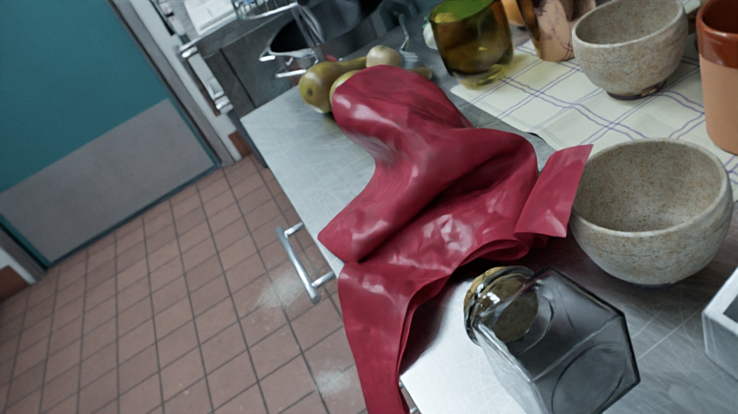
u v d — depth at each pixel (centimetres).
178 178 286.4
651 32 51.7
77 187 269.4
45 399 202.3
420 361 38.1
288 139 72.2
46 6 234.8
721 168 31.8
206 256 232.6
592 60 47.9
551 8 55.8
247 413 160.7
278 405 158.5
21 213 264.7
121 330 216.3
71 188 268.6
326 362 163.6
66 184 267.0
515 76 61.5
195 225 256.1
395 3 116.9
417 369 37.7
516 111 56.3
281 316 186.4
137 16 244.7
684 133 44.6
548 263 40.2
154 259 247.4
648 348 32.6
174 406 174.3
